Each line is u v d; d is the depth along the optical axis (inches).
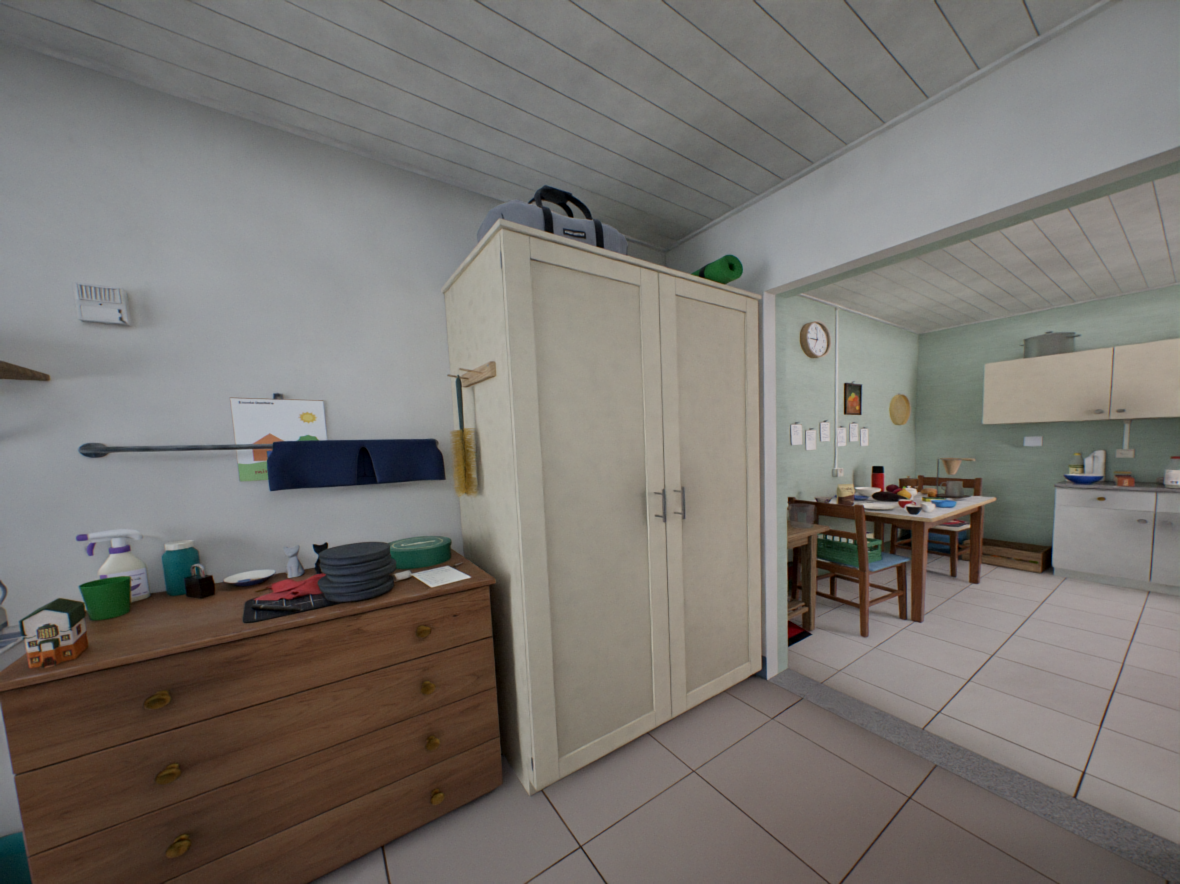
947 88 42.01
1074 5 34.17
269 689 32.93
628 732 50.22
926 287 98.79
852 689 63.39
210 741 31.08
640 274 47.97
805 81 40.78
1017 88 38.66
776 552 66.25
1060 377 109.02
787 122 46.03
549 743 44.02
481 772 43.25
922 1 33.56
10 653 36.15
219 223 42.36
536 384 41.22
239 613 34.99
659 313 49.95
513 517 42.25
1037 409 112.93
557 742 44.95
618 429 47.61
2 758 36.17
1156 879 35.56
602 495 46.78
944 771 47.53
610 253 45.08
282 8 32.82
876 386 126.99
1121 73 33.87
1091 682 63.59
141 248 39.39
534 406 41.21
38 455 36.50
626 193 58.38
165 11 32.82
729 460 58.95
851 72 39.90
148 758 29.25
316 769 34.97
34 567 36.67
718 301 55.64
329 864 35.84
